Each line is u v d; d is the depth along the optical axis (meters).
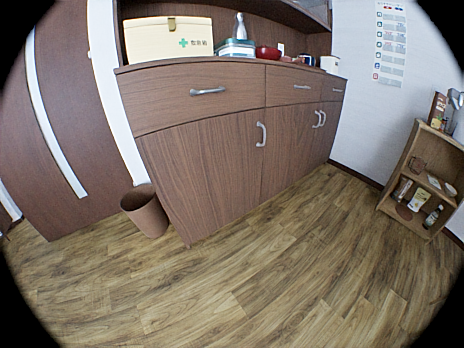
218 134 0.503
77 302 0.362
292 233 0.787
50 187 0.544
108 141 0.718
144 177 0.833
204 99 0.415
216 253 0.716
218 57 0.366
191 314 0.459
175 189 0.502
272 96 0.559
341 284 0.500
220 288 0.563
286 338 0.360
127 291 0.503
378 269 0.497
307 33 0.930
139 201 0.814
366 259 0.565
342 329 0.331
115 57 0.460
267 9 0.598
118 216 0.917
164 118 0.374
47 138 0.461
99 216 0.847
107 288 0.488
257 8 0.592
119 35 0.300
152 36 0.282
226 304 0.501
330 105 0.887
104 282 0.510
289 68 0.536
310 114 0.780
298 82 0.605
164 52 0.324
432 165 0.527
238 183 0.684
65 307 0.301
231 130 0.526
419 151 0.605
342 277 0.527
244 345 0.354
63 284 0.405
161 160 0.425
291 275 0.589
